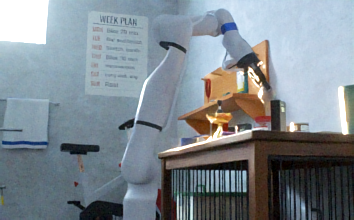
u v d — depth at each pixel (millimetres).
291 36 2273
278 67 2379
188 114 3014
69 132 3646
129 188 1395
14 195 3451
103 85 3781
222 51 3085
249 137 1293
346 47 1865
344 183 1833
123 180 3382
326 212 1932
